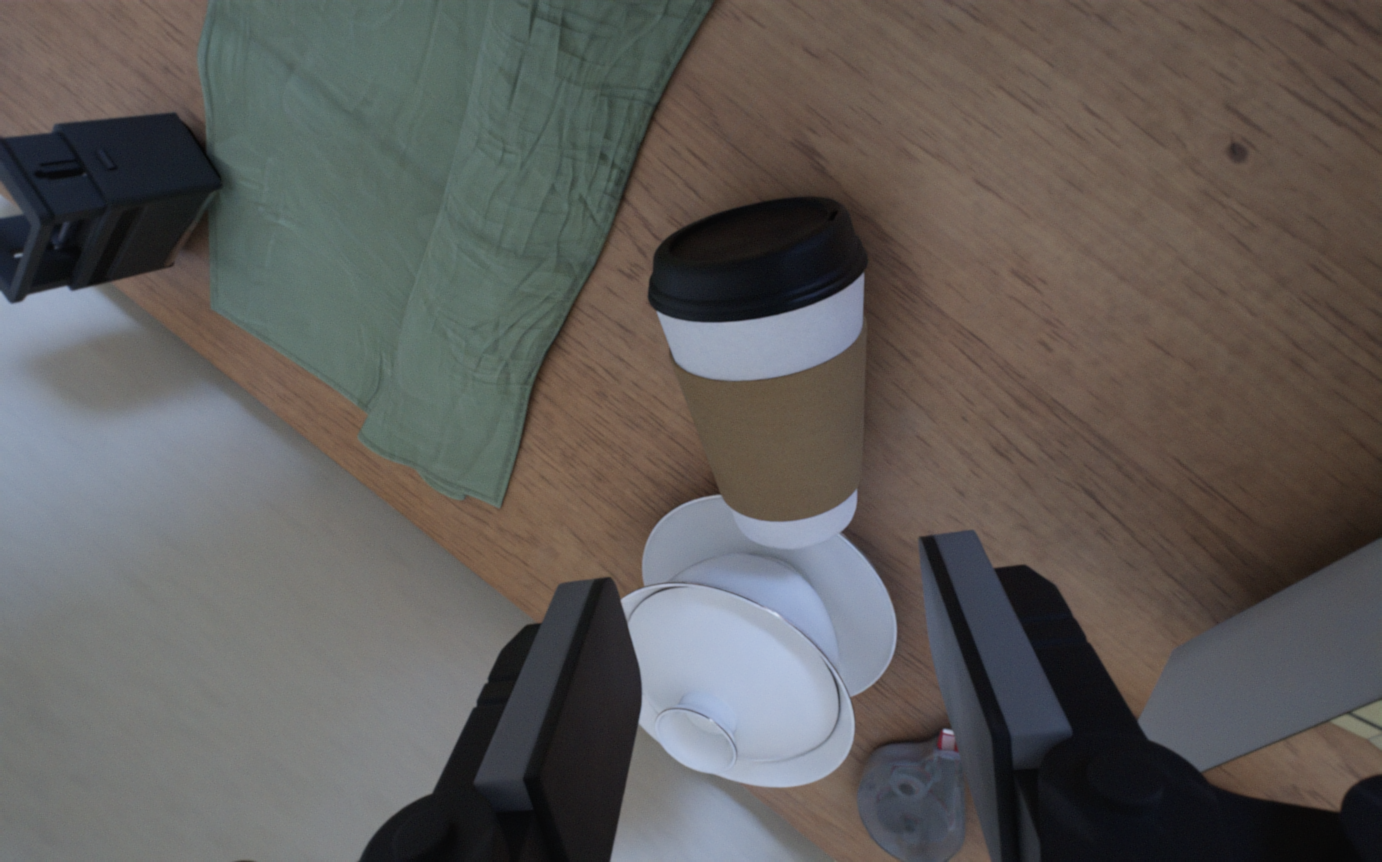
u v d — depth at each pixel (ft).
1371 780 0.184
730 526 1.069
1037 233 0.763
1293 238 0.684
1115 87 0.682
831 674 0.893
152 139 1.067
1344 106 0.628
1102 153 0.709
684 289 0.712
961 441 0.902
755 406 0.749
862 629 1.053
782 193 0.844
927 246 0.811
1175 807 0.188
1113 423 0.823
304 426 1.389
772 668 0.875
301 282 1.206
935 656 0.340
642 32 0.793
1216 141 0.672
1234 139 0.667
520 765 0.250
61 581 1.146
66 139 0.996
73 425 1.296
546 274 0.977
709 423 0.796
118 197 1.013
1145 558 0.883
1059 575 0.936
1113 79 0.680
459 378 1.091
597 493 1.179
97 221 1.042
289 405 1.376
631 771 1.393
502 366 1.074
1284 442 0.767
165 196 1.060
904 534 0.996
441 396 1.133
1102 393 0.813
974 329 0.833
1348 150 0.640
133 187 1.029
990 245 0.786
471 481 1.249
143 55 1.112
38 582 1.131
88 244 1.081
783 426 0.761
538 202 0.914
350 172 1.057
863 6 0.728
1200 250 0.716
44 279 1.118
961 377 0.865
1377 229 0.658
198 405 1.428
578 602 0.331
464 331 1.042
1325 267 0.685
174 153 1.082
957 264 0.807
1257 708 0.557
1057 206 0.745
